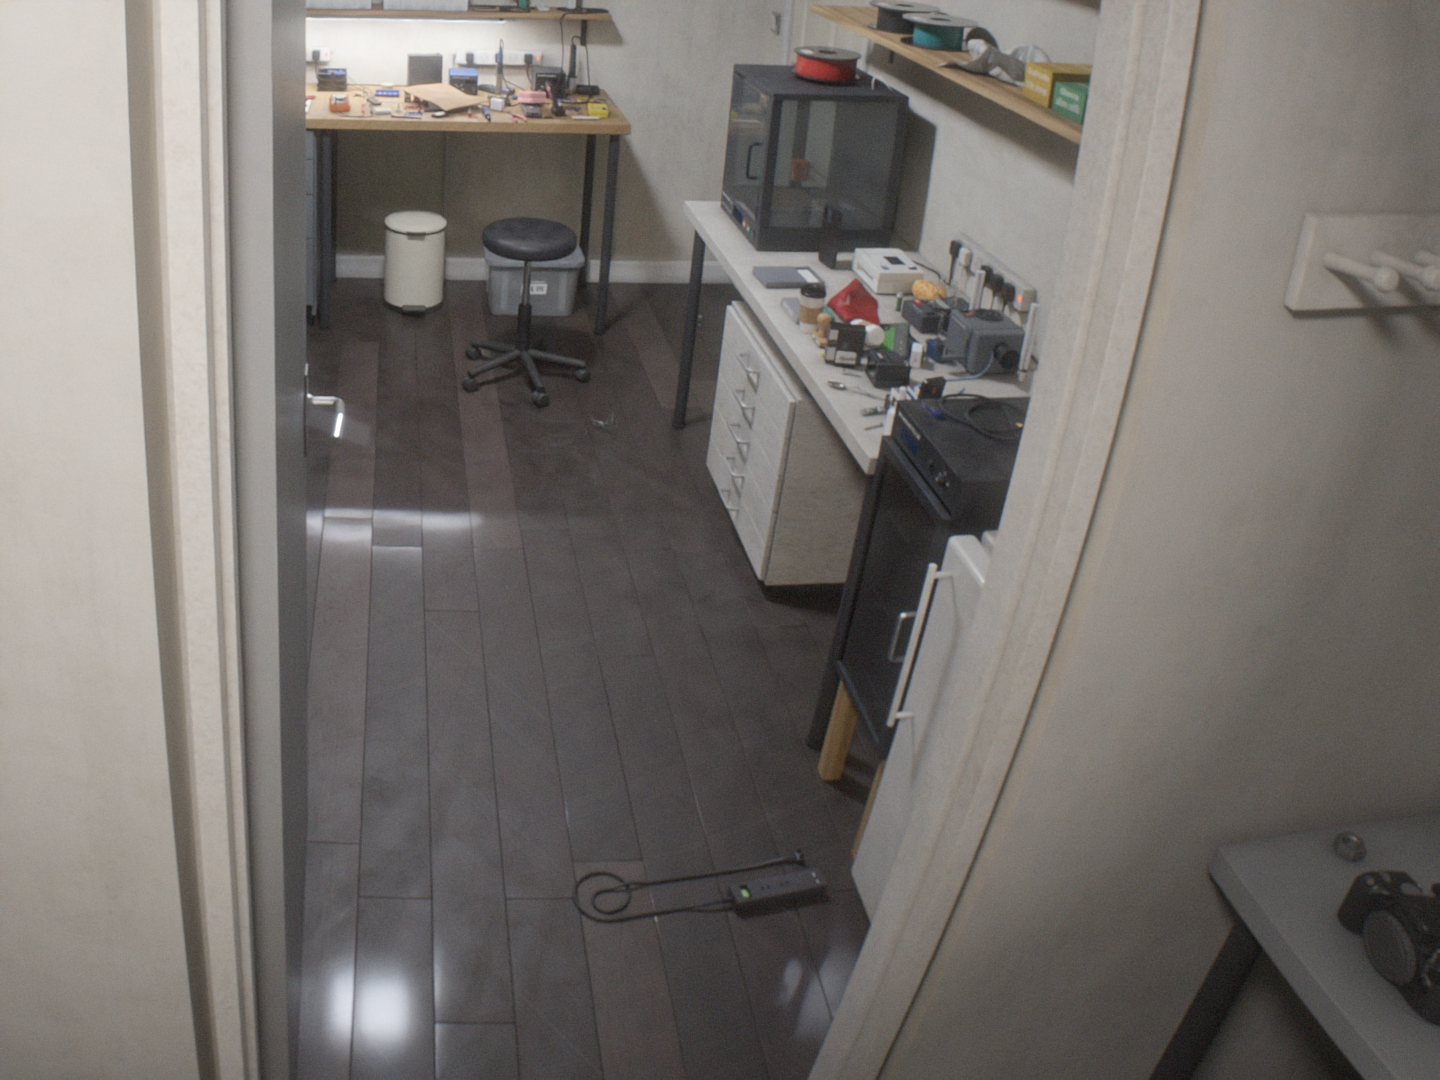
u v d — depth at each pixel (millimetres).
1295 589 989
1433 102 849
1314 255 874
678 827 2181
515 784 2322
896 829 1810
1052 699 1035
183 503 1004
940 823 1120
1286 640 1006
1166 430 945
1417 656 1010
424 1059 1685
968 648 1129
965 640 1665
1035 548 1018
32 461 1001
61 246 945
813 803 2214
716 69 4816
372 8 4680
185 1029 1212
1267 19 842
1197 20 882
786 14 4397
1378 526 966
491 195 5010
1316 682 1021
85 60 903
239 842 1158
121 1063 1241
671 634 2795
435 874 2089
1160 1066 1104
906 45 2847
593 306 4818
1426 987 832
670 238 5022
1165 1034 1189
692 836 2155
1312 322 911
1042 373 1035
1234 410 937
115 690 1066
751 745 2399
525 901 2018
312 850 2150
